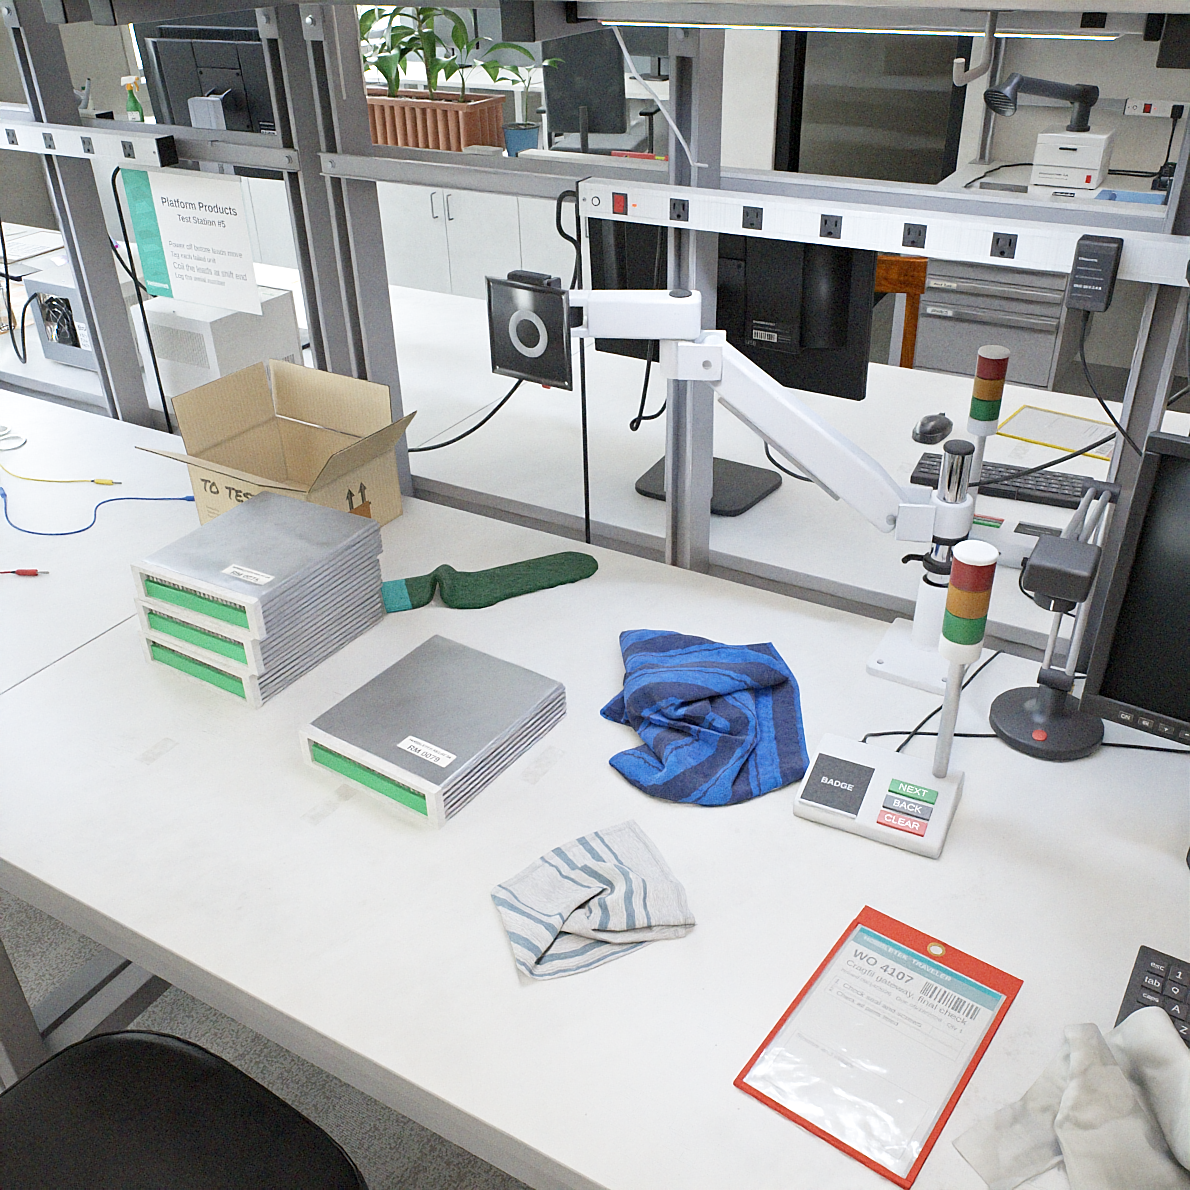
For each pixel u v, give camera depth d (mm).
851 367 1767
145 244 2017
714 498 1904
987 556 1106
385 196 5080
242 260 1914
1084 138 3385
